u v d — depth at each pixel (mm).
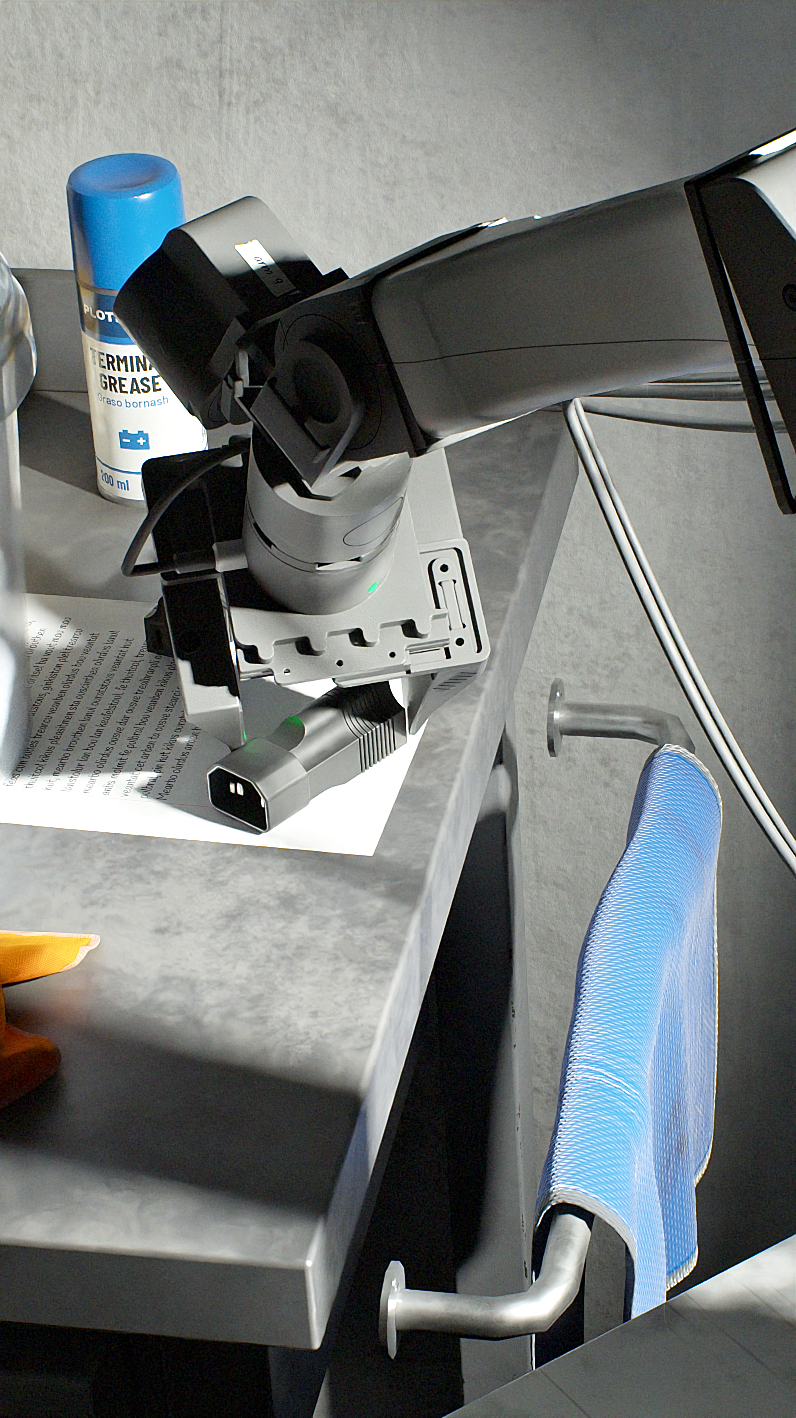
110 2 1627
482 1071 1831
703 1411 1225
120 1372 1310
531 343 1144
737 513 1709
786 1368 1240
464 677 1392
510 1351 1931
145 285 1285
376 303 1180
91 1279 1223
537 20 1594
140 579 1579
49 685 1510
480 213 1650
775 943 1841
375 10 1606
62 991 1334
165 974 1339
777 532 1711
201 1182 1239
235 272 1265
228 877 1388
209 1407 1302
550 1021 1895
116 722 1484
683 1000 1562
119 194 1553
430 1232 1990
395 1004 1323
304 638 1359
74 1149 1257
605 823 1820
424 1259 2001
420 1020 1786
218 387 1279
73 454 1677
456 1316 1330
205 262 1266
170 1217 1224
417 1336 2034
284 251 1277
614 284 1104
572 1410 1229
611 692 1777
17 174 1683
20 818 1429
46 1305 1233
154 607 1524
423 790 1430
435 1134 1951
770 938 1839
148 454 1617
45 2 1633
